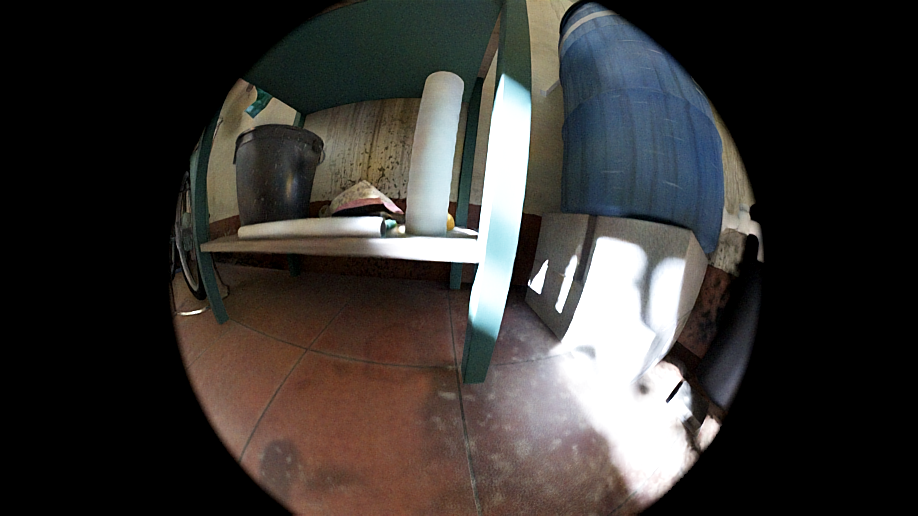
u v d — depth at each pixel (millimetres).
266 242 125
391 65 203
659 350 174
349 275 575
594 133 197
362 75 212
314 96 218
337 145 404
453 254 170
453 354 296
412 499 65
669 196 121
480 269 175
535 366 276
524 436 148
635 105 103
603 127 174
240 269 394
